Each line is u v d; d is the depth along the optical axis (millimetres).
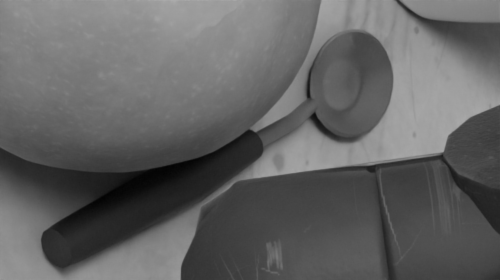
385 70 342
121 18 182
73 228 245
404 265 111
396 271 111
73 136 196
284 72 205
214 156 274
